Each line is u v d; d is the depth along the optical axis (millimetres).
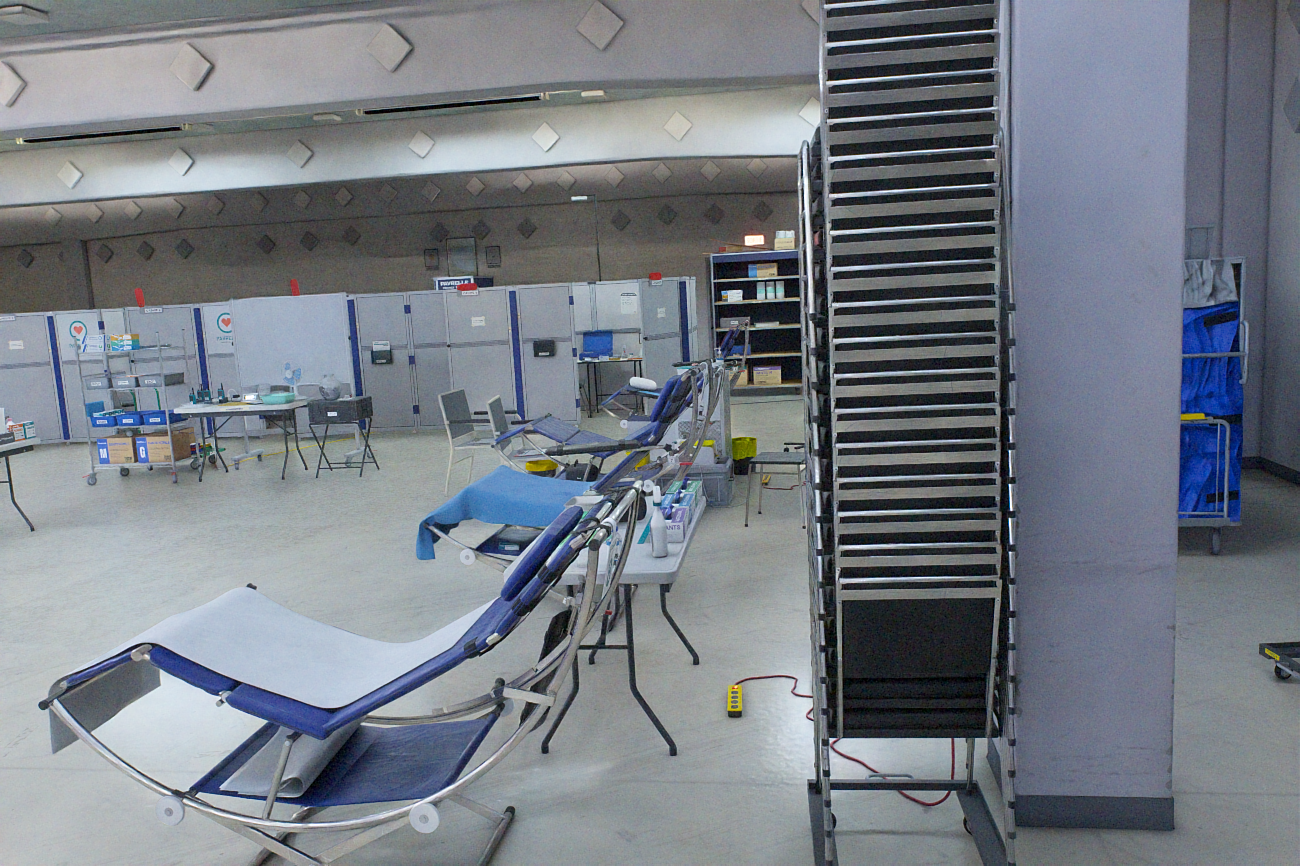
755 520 7177
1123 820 3049
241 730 4107
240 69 8742
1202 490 5632
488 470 9778
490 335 12300
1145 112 2746
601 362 13091
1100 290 2832
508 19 8346
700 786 3448
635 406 13781
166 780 3707
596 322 13681
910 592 2412
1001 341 2409
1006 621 2476
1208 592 5131
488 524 7507
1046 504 2943
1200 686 4024
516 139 13968
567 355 12317
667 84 8477
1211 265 5445
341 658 3042
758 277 14319
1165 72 2724
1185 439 5606
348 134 14303
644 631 5014
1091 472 2911
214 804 3508
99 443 10184
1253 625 4646
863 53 2239
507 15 8342
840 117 2279
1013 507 2400
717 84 8485
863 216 2298
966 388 2328
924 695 2583
